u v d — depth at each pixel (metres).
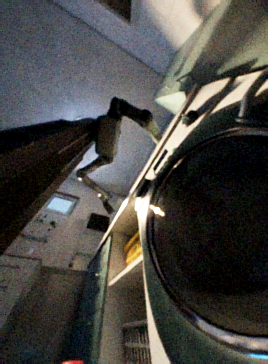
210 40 0.500
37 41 1.519
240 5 0.378
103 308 0.634
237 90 0.273
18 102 1.919
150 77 1.785
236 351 0.114
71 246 1.753
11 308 0.914
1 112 1.994
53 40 1.521
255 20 0.296
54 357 1.009
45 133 0.352
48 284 1.344
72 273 1.516
